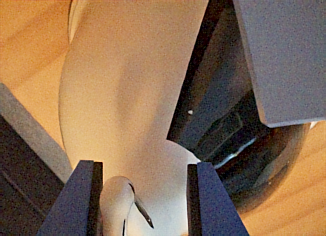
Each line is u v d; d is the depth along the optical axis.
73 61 0.225
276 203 0.292
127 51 0.211
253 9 0.116
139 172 0.199
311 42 0.117
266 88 0.121
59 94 0.231
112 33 0.217
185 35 0.210
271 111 0.122
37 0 0.270
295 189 0.288
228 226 0.174
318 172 0.283
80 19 0.245
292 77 0.119
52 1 0.269
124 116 0.206
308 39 0.116
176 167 0.201
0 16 0.275
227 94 0.207
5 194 1.203
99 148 0.210
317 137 0.276
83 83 0.217
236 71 0.209
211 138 0.205
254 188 0.216
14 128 1.271
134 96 0.206
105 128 0.209
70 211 0.177
